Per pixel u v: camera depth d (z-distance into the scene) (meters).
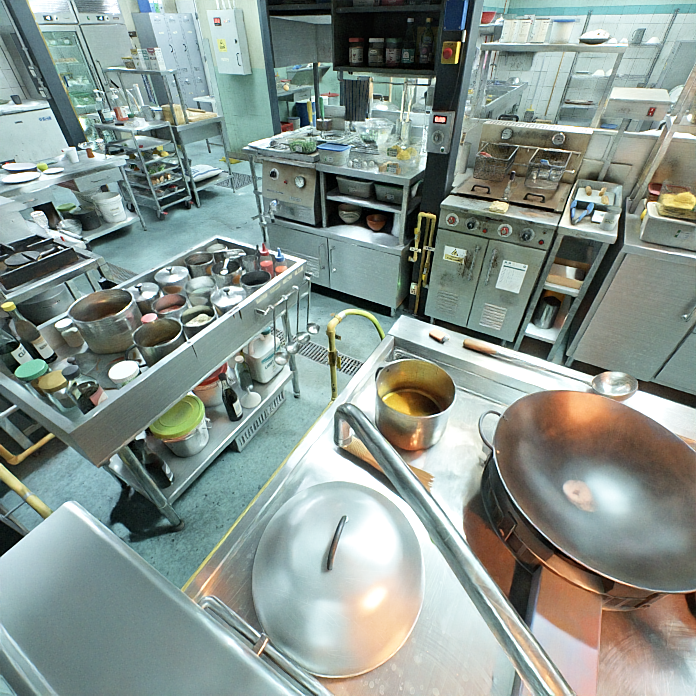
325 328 2.618
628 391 1.061
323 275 2.756
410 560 0.721
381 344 1.270
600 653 0.667
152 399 1.124
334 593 0.644
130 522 1.607
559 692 0.326
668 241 1.681
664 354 1.931
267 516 0.855
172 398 1.194
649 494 0.803
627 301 1.875
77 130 3.716
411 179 2.054
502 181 2.243
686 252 1.647
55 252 1.868
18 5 3.080
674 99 4.172
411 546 0.747
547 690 0.328
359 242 2.412
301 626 0.635
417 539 0.787
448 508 0.871
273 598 0.671
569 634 0.647
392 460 0.488
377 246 2.358
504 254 2.024
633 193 2.114
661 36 5.320
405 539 0.744
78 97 5.461
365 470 0.946
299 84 6.730
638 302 1.852
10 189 2.819
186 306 1.384
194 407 1.546
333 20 1.993
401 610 0.667
